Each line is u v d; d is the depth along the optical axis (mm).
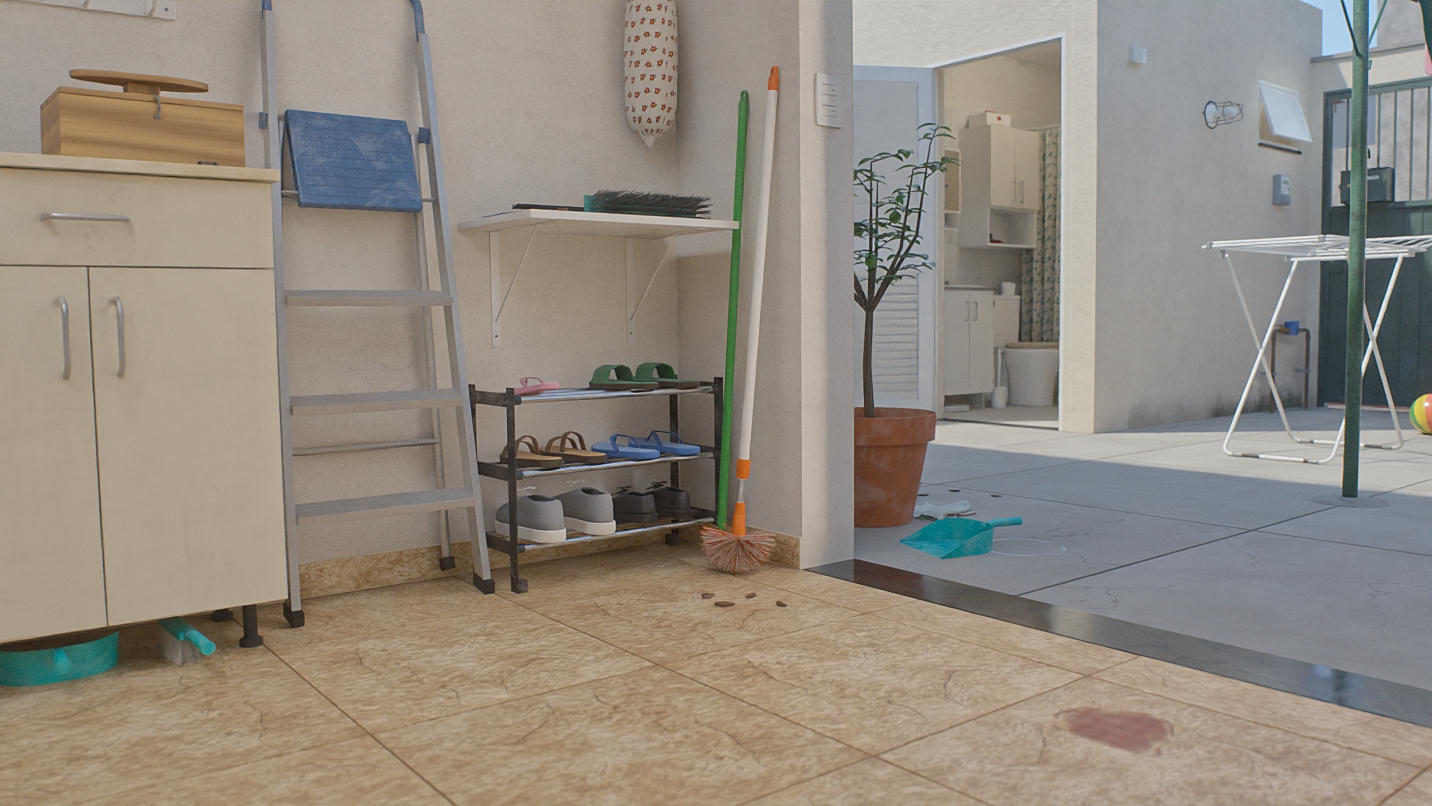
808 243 2618
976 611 2253
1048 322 7825
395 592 2466
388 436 2522
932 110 6421
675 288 3007
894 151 6366
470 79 2600
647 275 2948
